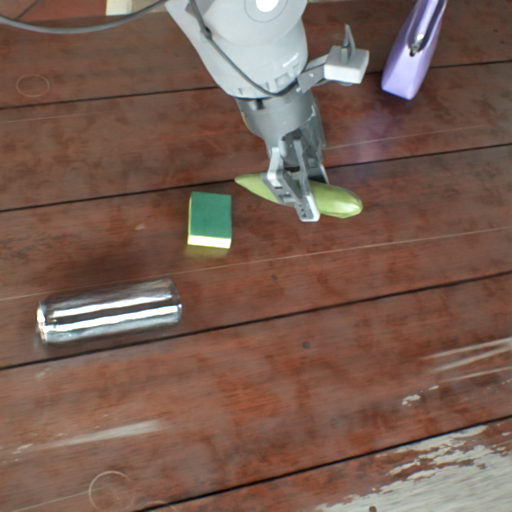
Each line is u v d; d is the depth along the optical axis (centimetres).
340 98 155.3
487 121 159.0
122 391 113.1
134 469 107.0
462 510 111.5
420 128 154.4
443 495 112.4
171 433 110.8
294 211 137.1
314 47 162.6
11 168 132.0
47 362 113.6
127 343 117.4
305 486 109.7
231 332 121.6
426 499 111.6
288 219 135.9
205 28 76.4
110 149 137.9
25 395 110.2
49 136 137.3
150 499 105.0
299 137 95.5
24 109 139.8
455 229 141.2
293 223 135.6
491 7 181.7
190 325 121.0
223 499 106.7
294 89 90.8
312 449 113.0
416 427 117.8
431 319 129.4
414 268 134.6
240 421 113.6
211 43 80.9
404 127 153.8
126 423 110.5
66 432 108.2
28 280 120.5
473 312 131.6
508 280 136.8
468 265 137.0
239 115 147.9
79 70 147.4
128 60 151.1
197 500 106.0
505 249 140.5
